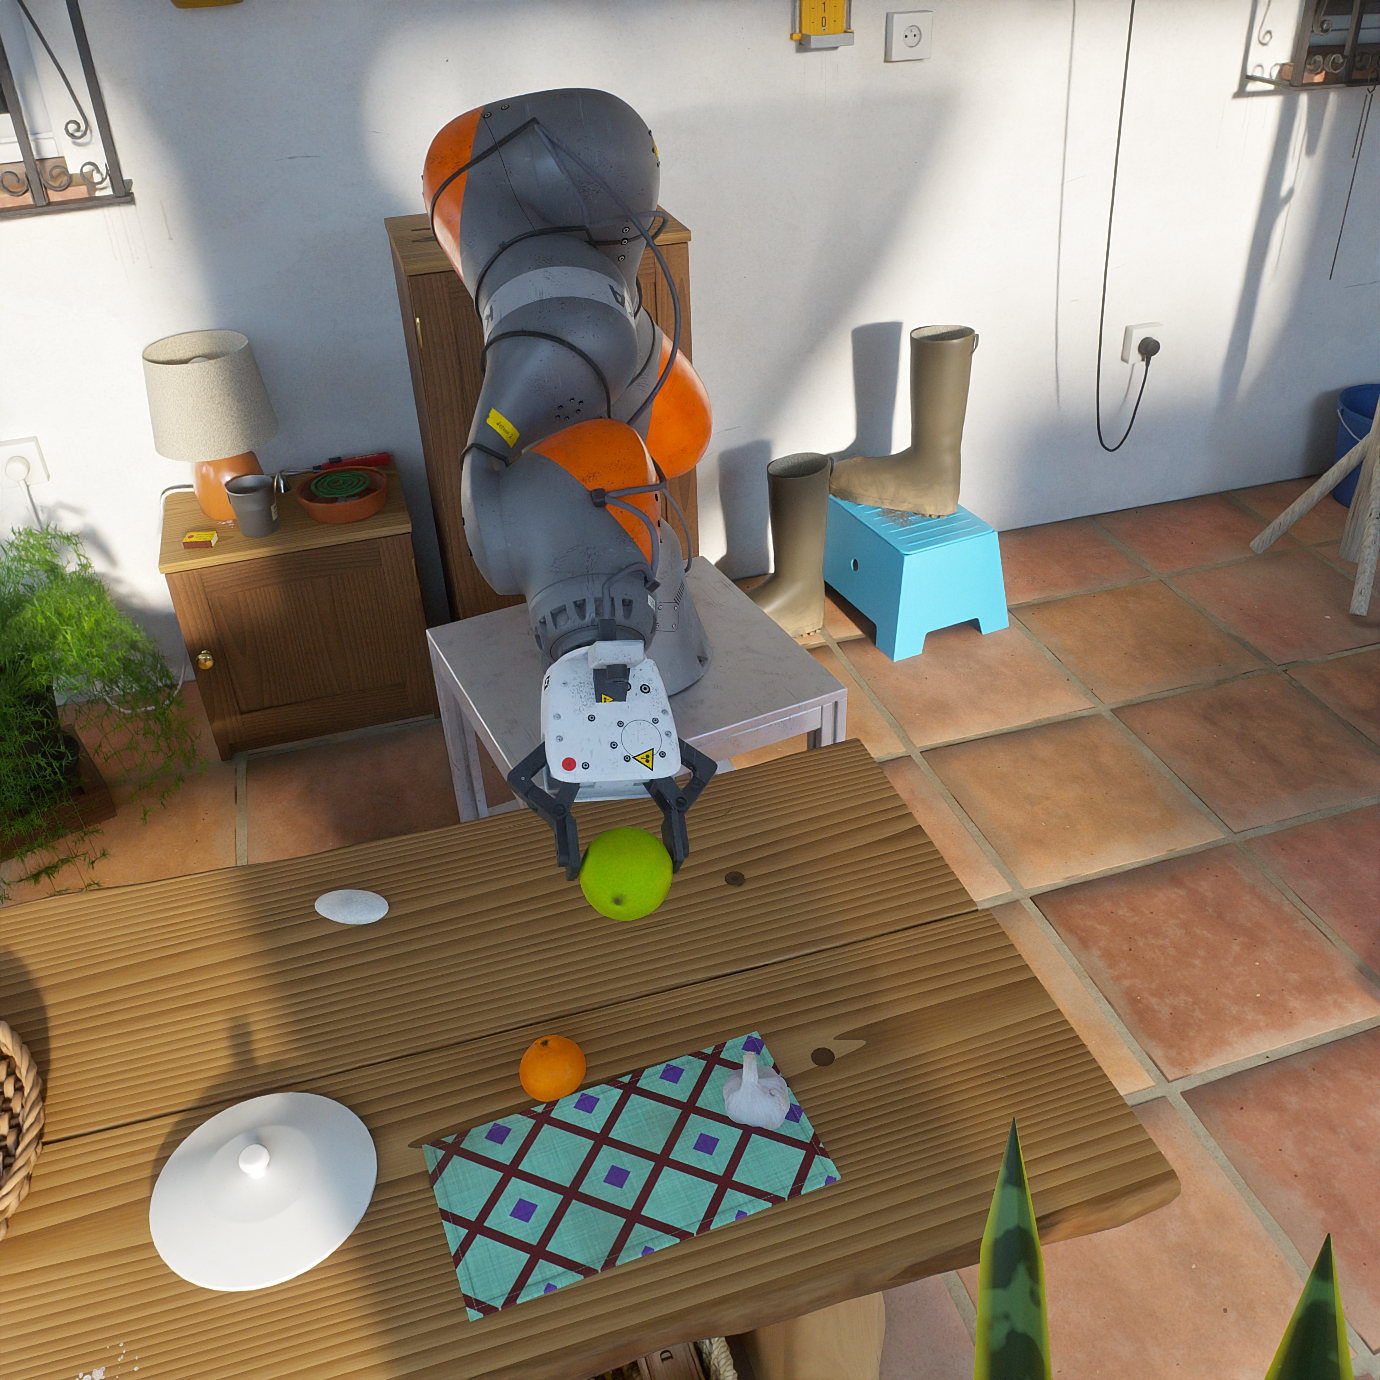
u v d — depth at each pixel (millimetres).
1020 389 2932
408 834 1435
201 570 2215
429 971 1256
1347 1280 1499
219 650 2308
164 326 2305
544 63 2257
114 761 2471
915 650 2679
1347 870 2093
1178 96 2651
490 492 1002
